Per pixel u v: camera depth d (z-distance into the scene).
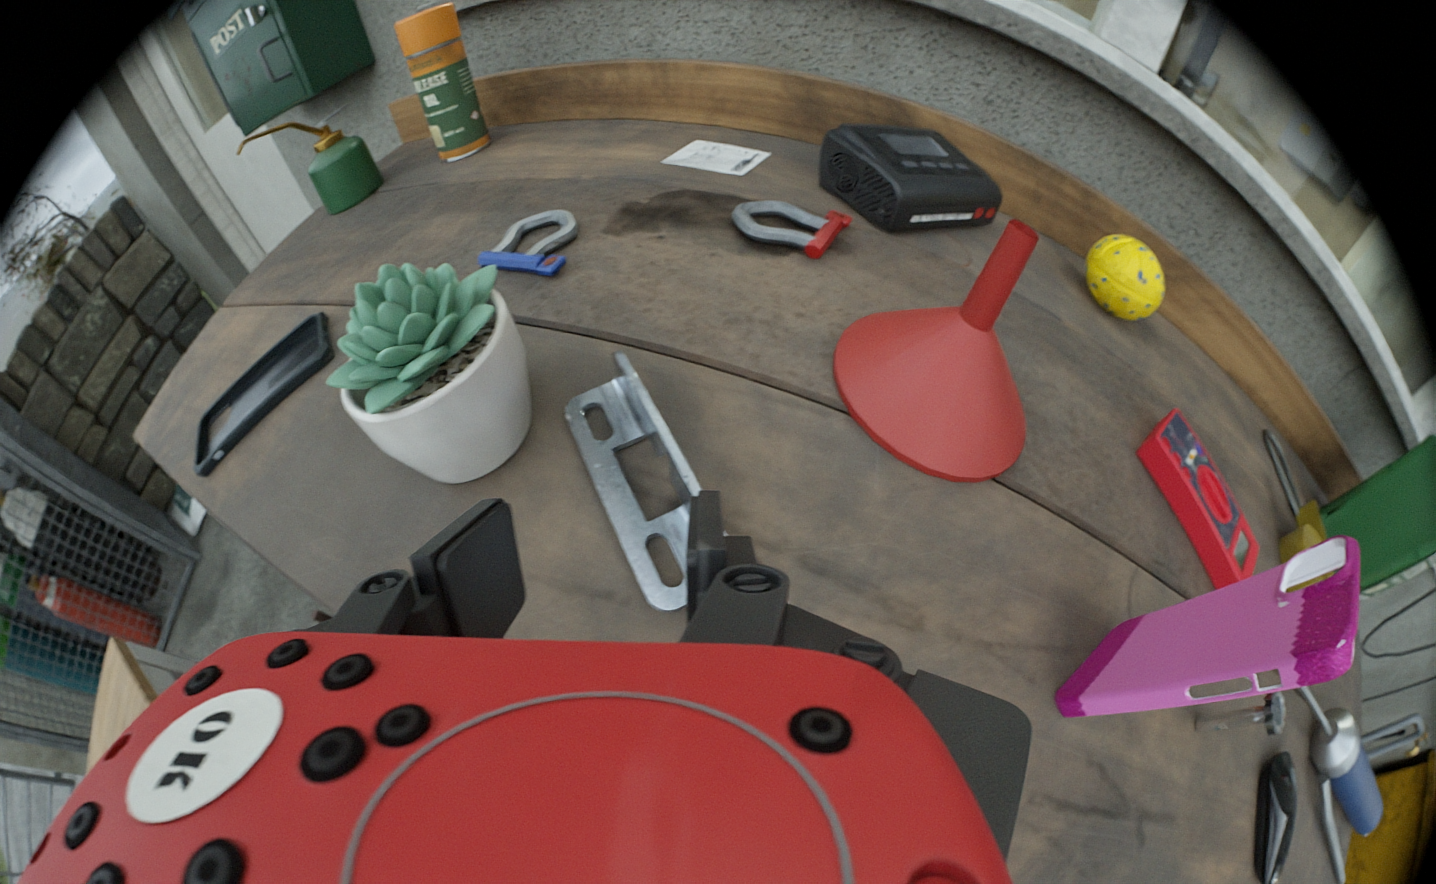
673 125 0.353
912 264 0.265
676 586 0.194
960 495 0.206
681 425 0.218
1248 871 0.124
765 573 0.079
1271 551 0.198
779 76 0.272
